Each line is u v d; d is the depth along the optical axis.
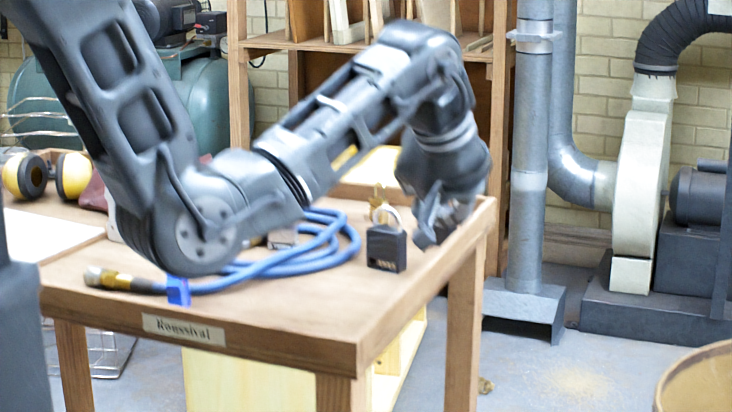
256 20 3.696
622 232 2.845
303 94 3.652
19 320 0.545
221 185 0.782
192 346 1.139
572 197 3.000
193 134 0.763
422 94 0.878
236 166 0.820
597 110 3.316
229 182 0.794
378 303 1.228
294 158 0.829
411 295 1.205
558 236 3.476
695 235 2.871
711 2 2.506
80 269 1.332
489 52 2.927
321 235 1.394
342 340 1.060
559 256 3.493
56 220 1.515
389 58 0.878
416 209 1.070
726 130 3.166
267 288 1.273
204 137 3.333
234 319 1.108
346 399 1.095
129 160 0.734
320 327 1.160
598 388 2.609
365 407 1.136
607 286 3.005
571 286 3.297
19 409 0.550
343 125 0.847
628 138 2.856
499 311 2.894
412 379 2.675
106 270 1.329
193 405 2.375
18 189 1.593
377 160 2.857
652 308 2.842
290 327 1.088
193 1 3.586
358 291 1.264
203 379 2.345
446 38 0.887
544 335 2.934
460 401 1.610
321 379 1.099
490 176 2.965
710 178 2.841
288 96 3.739
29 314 0.554
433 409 2.517
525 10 2.678
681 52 3.150
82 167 1.595
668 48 2.906
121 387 2.615
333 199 1.635
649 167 2.790
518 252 2.890
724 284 2.716
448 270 1.342
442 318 3.058
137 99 0.737
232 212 0.790
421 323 2.968
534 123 2.763
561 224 3.482
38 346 0.565
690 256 2.883
